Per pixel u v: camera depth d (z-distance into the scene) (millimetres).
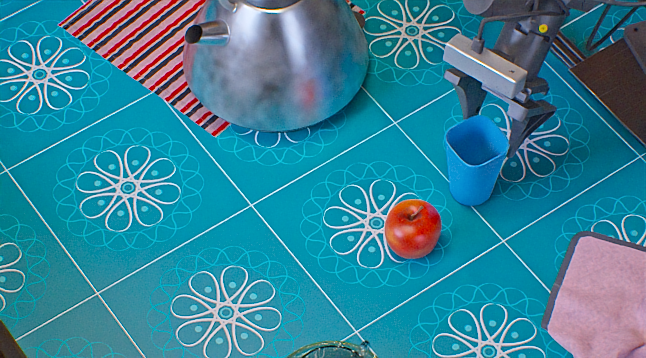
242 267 1940
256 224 1974
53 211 1984
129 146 2039
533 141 2044
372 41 2133
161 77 2098
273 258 1947
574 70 2073
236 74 1980
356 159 2028
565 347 1875
